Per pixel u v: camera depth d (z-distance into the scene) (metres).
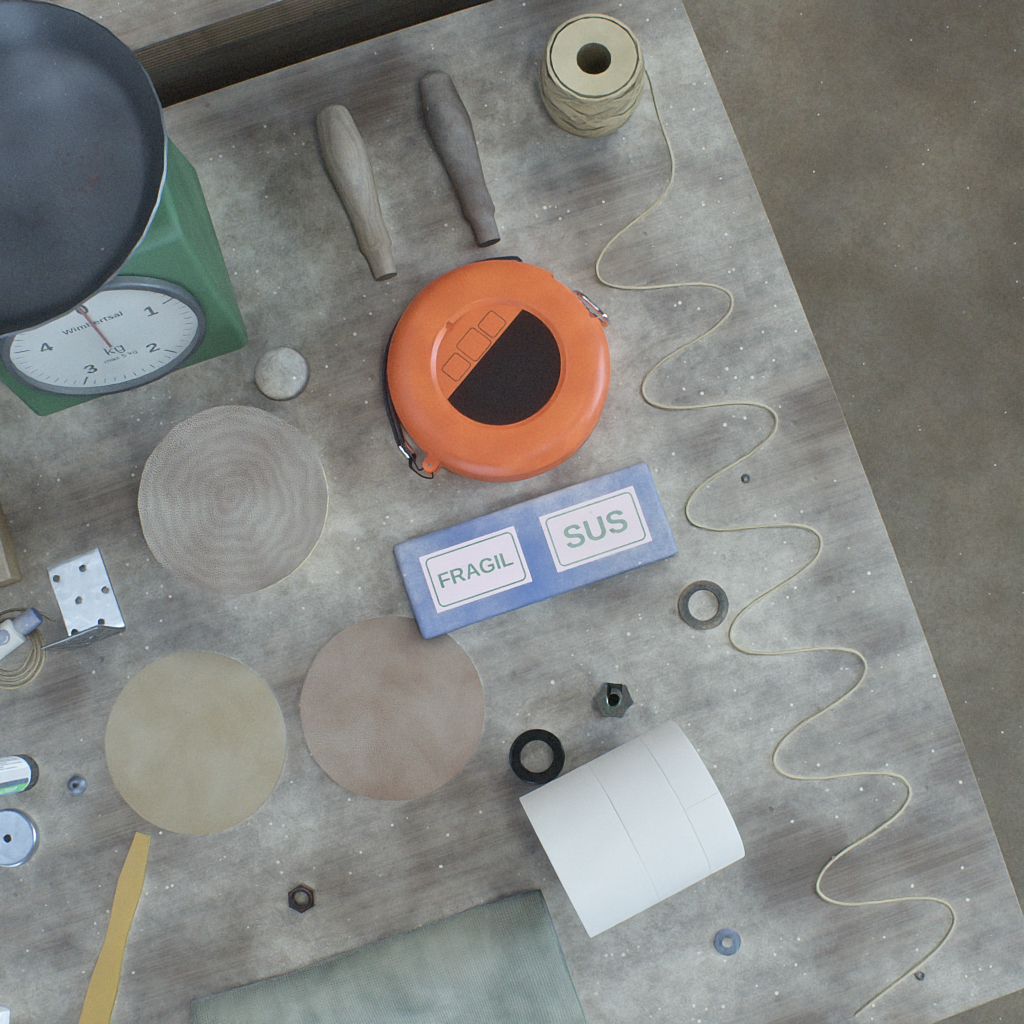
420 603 0.864
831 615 0.878
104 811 0.863
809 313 1.742
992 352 1.736
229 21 0.899
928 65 1.783
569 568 0.866
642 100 0.919
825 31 1.788
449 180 0.912
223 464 0.831
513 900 0.848
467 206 0.891
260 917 0.855
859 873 0.858
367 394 0.895
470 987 0.832
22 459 0.890
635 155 0.914
